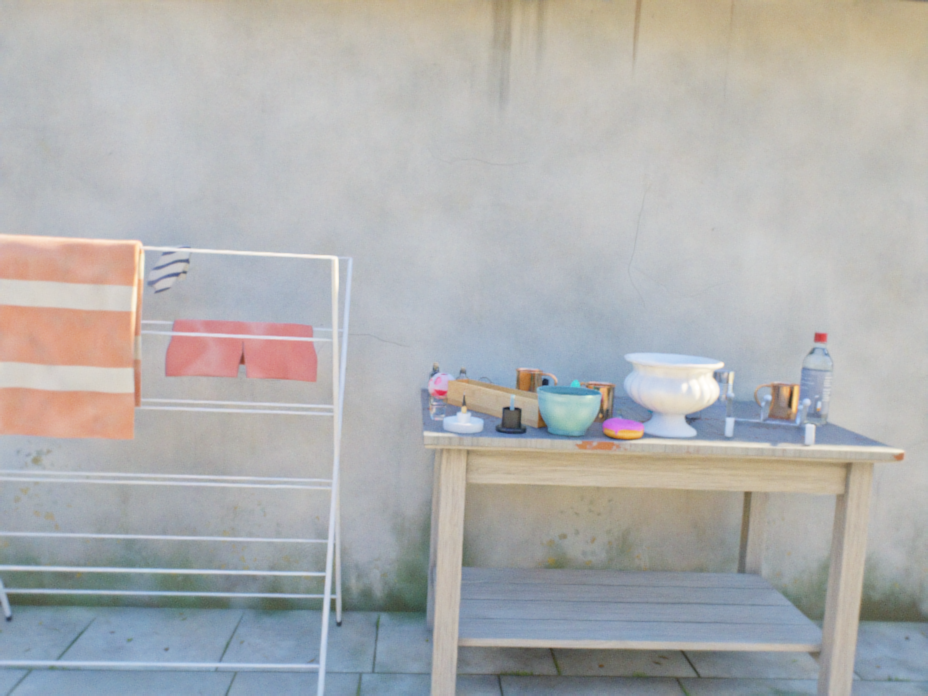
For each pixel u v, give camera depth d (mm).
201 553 2662
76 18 2451
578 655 2488
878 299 2717
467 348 2644
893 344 2738
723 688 2334
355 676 2298
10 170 2488
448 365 2646
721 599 2420
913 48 2629
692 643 2131
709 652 2551
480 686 2277
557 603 2331
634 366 2069
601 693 2272
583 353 2671
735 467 2035
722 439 2033
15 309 1920
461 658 2432
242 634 2516
